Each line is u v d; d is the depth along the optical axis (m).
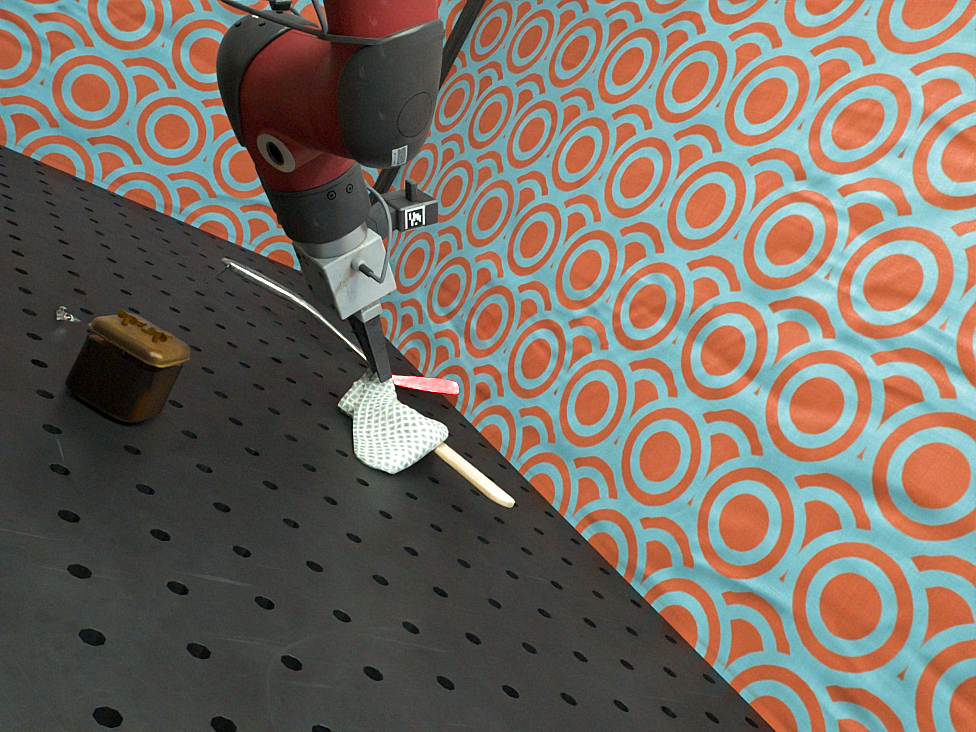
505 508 0.903
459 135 1.392
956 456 0.688
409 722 0.480
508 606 0.686
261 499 0.637
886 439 0.733
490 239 1.244
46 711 0.359
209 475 0.629
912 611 0.678
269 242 1.474
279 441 0.756
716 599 0.807
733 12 1.016
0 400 0.574
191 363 0.822
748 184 0.924
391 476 0.818
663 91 1.065
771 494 0.797
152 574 0.484
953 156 0.763
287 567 0.566
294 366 0.982
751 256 0.893
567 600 0.759
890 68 0.837
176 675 0.419
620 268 1.030
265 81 0.665
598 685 0.639
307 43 0.652
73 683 0.381
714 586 0.813
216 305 1.048
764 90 0.946
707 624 0.807
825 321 0.808
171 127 1.334
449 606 0.634
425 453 0.852
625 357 0.982
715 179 0.961
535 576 0.773
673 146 1.024
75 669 0.389
